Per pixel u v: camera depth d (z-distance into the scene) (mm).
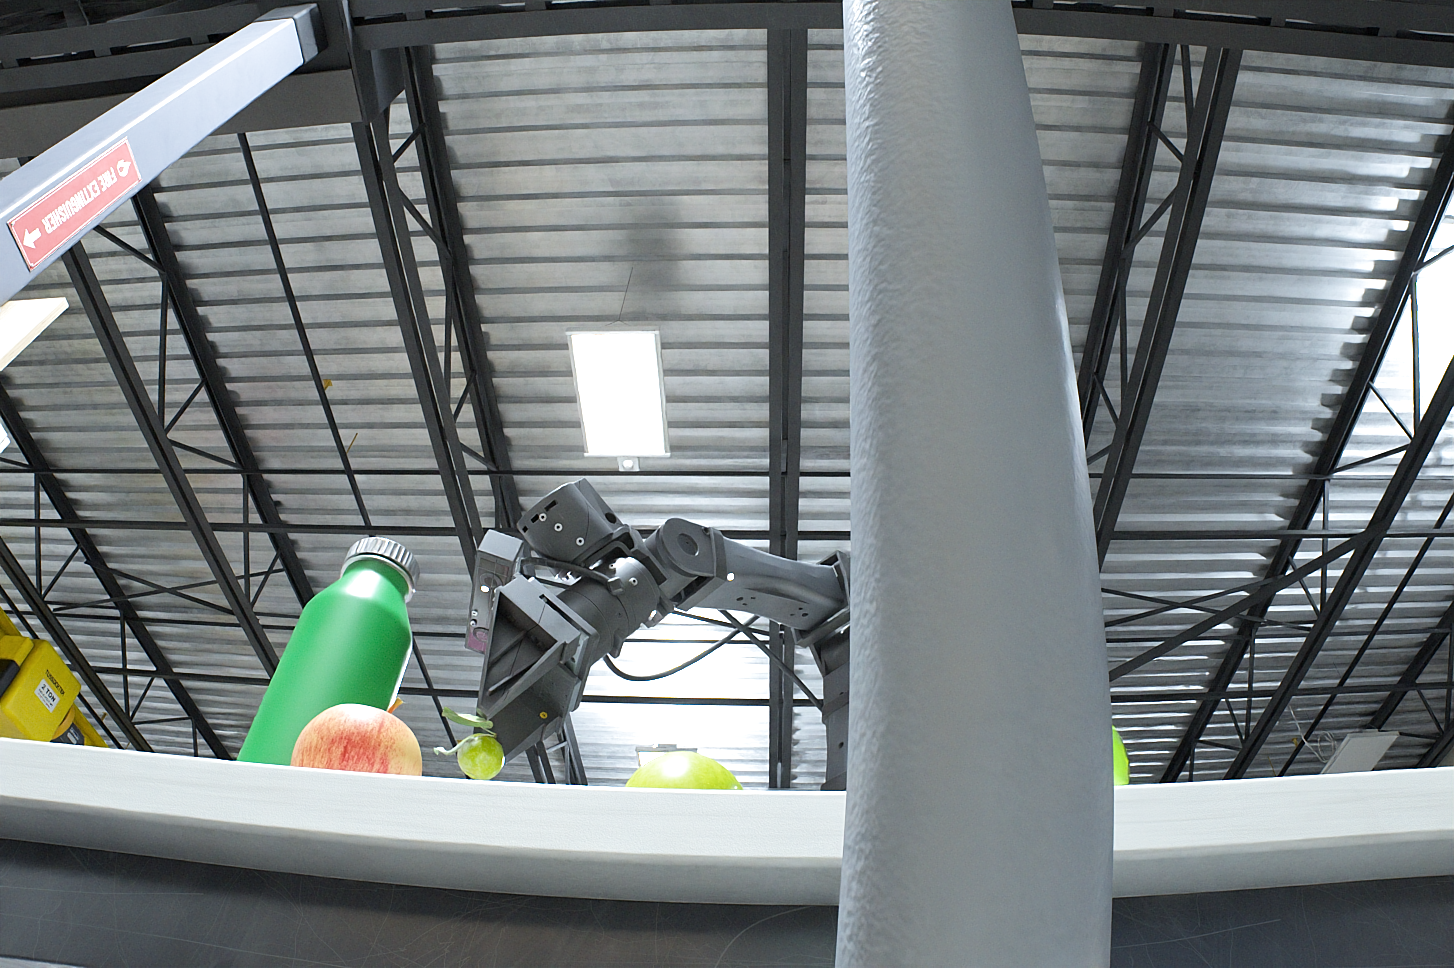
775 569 914
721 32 3455
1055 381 81
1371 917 389
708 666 5839
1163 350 3594
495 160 3817
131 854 429
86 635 6008
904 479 78
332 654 595
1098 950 65
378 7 2553
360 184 3851
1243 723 6161
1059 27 2534
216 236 4054
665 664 5843
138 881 417
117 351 3786
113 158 1712
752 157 3765
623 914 412
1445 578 5222
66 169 1583
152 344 4449
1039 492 75
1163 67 3370
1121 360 3918
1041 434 78
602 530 778
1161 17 2490
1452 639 5358
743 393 4551
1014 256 86
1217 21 2489
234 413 4670
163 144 1878
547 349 4385
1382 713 6048
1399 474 3945
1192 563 5136
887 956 65
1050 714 67
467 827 404
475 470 4794
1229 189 3746
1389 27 2439
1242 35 2499
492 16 2575
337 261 4137
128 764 425
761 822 406
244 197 3928
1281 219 3776
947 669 69
